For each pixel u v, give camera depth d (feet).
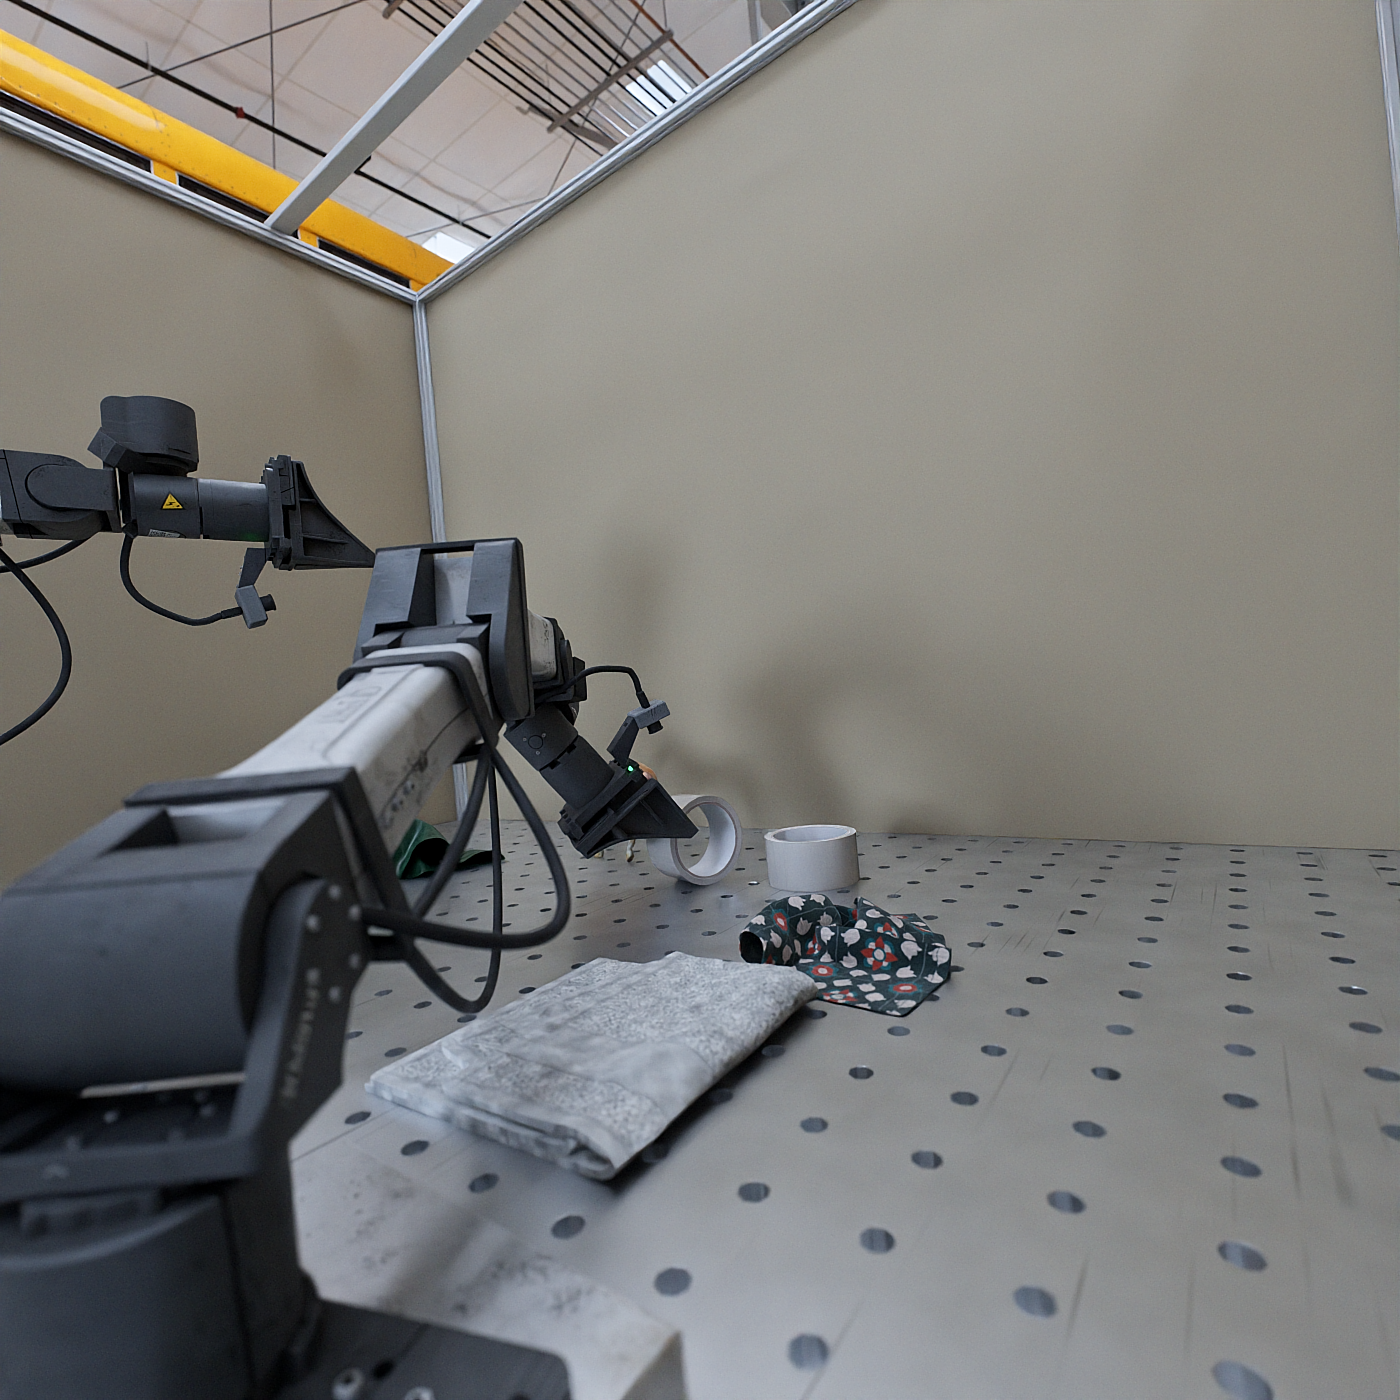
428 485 4.902
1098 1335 0.679
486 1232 0.805
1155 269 2.465
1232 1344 0.658
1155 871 2.185
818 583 3.274
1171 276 2.439
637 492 3.887
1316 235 2.217
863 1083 1.151
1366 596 2.188
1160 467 2.483
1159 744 2.522
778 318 3.332
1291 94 2.236
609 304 3.944
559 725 2.321
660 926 2.097
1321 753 2.266
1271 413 2.300
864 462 3.117
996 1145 0.969
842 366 3.156
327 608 4.300
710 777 3.685
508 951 1.979
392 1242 0.802
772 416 3.375
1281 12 2.241
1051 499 2.689
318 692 4.220
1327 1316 0.677
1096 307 2.574
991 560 2.825
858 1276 0.772
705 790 3.708
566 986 1.610
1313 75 2.204
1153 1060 1.142
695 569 3.681
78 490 2.006
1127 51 2.484
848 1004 1.441
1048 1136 0.978
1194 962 1.500
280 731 4.037
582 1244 0.856
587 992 1.529
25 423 3.272
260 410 4.085
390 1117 1.178
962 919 1.904
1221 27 2.330
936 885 2.249
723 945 1.869
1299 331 2.251
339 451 4.434
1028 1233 0.811
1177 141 2.412
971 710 2.897
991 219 2.768
